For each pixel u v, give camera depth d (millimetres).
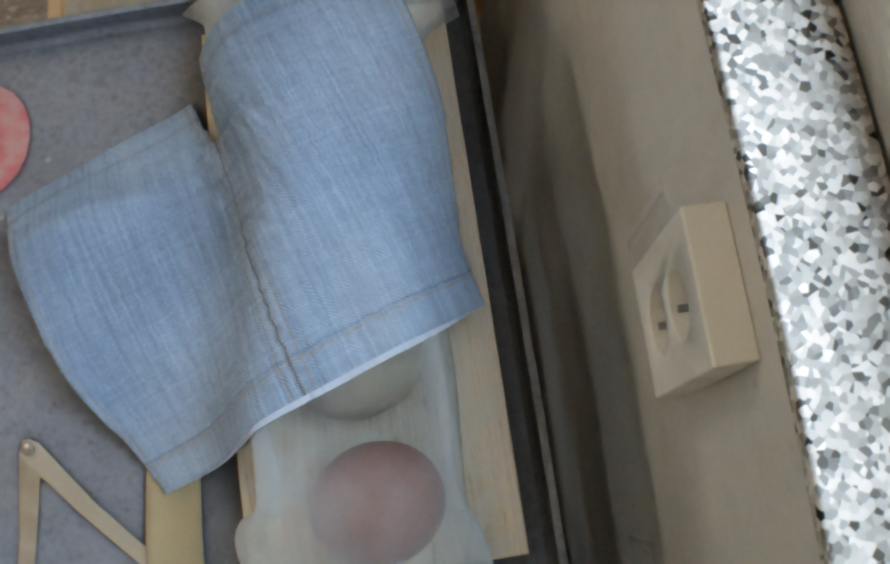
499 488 638
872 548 359
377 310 581
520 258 1425
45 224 657
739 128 402
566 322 1054
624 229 701
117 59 734
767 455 453
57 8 1429
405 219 600
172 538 639
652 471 716
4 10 1652
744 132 401
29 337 680
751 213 399
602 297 824
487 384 655
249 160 617
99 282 643
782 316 382
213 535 647
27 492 650
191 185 659
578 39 765
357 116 610
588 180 812
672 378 523
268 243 593
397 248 591
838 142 400
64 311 638
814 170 397
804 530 414
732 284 453
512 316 683
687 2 476
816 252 388
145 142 708
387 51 635
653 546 746
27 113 721
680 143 528
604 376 866
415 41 644
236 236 619
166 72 731
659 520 713
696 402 569
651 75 566
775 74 408
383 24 640
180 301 639
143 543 645
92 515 646
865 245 389
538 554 644
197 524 643
